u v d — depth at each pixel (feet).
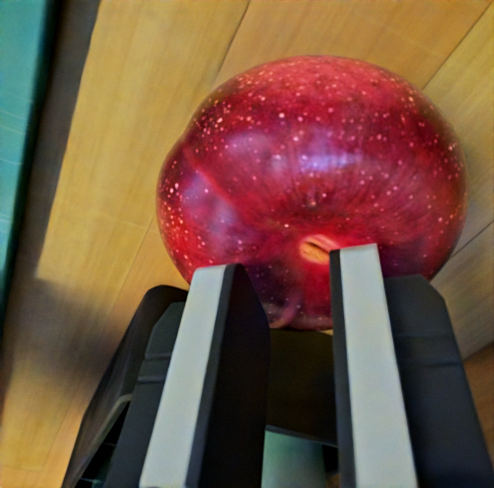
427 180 0.240
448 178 0.248
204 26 0.315
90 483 0.666
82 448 0.542
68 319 0.558
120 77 0.343
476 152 0.373
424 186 0.241
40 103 0.349
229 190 0.253
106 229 0.452
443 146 0.247
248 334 0.236
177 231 0.278
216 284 0.226
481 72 0.328
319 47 0.322
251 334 0.241
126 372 0.421
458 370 0.170
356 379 0.165
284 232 0.265
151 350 0.224
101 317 0.552
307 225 0.260
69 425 0.763
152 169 0.400
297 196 0.236
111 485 0.178
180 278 0.496
